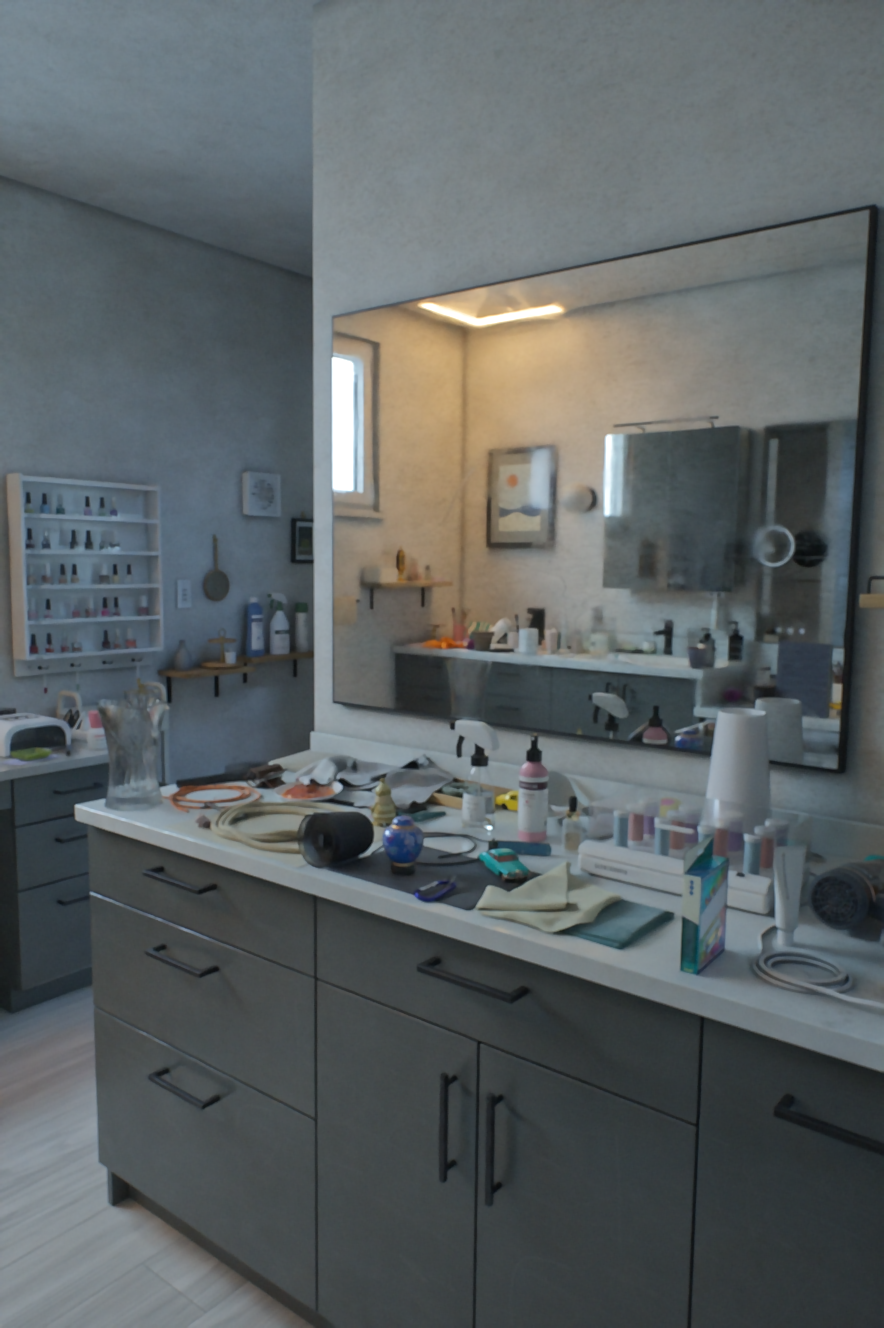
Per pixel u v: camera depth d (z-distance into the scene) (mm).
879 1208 1019
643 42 1727
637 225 1762
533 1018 1278
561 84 1833
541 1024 1270
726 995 1086
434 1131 1403
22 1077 2504
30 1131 2269
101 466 3580
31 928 2815
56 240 3376
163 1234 1928
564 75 1828
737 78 1630
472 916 1319
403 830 1472
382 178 2119
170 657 3886
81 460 3515
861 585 1573
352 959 1480
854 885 1247
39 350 3359
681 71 1688
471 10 1943
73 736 3149
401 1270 1469
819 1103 1050
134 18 2267
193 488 3910
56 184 3281
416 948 1396
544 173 1871
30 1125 2293
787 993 1093
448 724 2128
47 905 2850
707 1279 1151
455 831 1735
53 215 3361
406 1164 1444
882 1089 1008
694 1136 1146
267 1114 1637
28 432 3351
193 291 3837
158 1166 1854
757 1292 1112
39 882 2824
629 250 1775
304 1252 1606
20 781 2754
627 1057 1194
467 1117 1362
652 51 1718
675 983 1118
